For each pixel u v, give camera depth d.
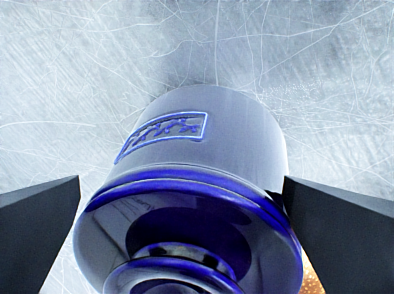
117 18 0.186
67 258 0.307
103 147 0.235
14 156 0.250
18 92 0.220
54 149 0.242
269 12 0.174
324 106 0.197
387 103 0.191
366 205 0.103
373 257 0.098
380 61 0.179
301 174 0.224
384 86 0.186
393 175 0.215
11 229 0.102
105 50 0.197
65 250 0.301
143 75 0.202
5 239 0.100
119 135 0.227
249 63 0.189
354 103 0.193
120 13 0.185
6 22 0.196
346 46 0.178
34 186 0.125
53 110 0.224
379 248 0.095
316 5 0.169
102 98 0.214
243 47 0.185
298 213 0.139
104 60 0.200
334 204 0.115
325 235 0.121
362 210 0.101
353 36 0.175
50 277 0.292
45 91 0.217
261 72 0.191
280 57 0.185
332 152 0.212
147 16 0.183
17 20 0.195
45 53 0.203
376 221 0.096
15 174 0.260
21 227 0.107
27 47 0.203
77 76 0.208
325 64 0.184
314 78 0.189
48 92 0.217
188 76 0.198
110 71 0.204
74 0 0.184
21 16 0.193
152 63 0.197
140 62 0.198
